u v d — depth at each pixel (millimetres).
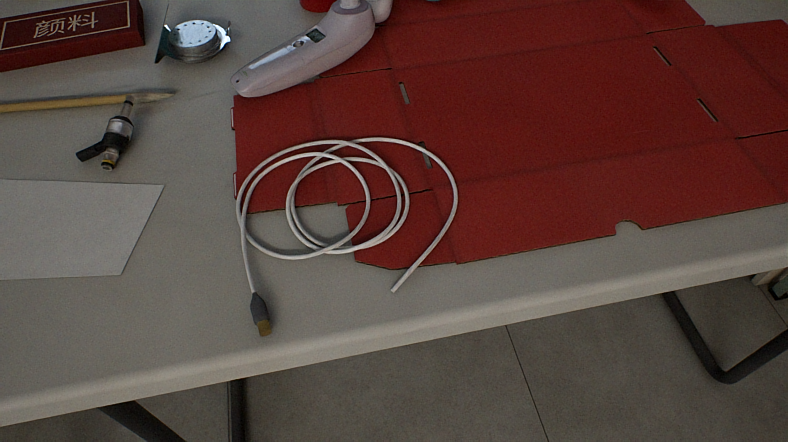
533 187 423
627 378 1078
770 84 497
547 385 1070
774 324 1147
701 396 1055
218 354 344
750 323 1148
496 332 1140
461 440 1008
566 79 502
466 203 413
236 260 387
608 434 1012
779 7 578
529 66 514
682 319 1134
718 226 402
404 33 548
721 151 445
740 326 1144
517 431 1017
